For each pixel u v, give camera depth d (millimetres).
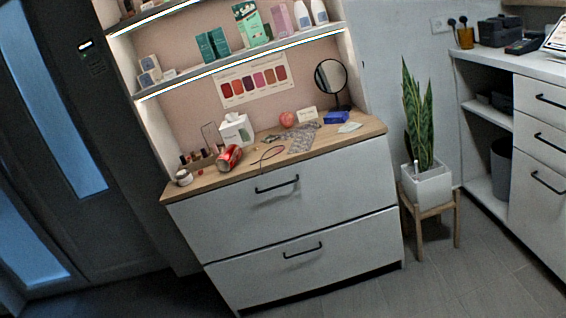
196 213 1175
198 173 1211
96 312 1786
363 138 1124
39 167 1616
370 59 1410
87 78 1276
